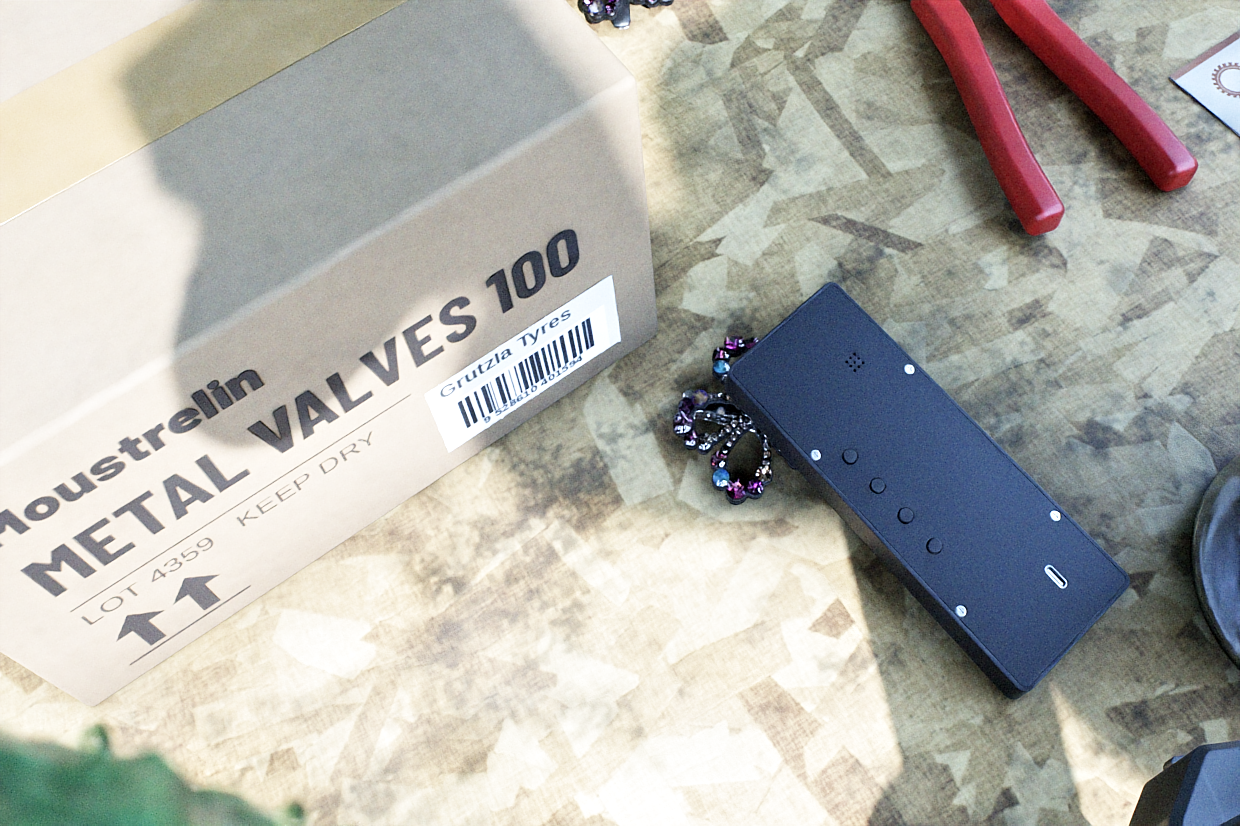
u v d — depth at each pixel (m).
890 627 0.413
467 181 0.347
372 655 0.425
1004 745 0.391
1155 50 0.529
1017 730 0.392
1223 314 0.461
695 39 0.558
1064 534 0.406
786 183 0.512
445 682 0.418
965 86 0.510
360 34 0.379
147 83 0.376
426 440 0.431
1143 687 0.396
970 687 0.401
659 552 0.434
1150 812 0.262
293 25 0.383
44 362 0.327
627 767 0.398
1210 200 0.488
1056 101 0.520
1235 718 0.388
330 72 0.372
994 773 0.387
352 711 0.416
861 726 0.398
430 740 0.409
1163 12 0.540
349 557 0.445
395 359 0.384
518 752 0.404
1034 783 0.384
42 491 0.331
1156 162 0.485
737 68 0.547
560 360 0.446
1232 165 0.495
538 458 0.458
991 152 0.493
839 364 0.431
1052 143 0.509
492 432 0.455
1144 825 0.261
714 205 0.509
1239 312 0.461
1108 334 0.462
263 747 0.413
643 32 0.563
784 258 0.493
